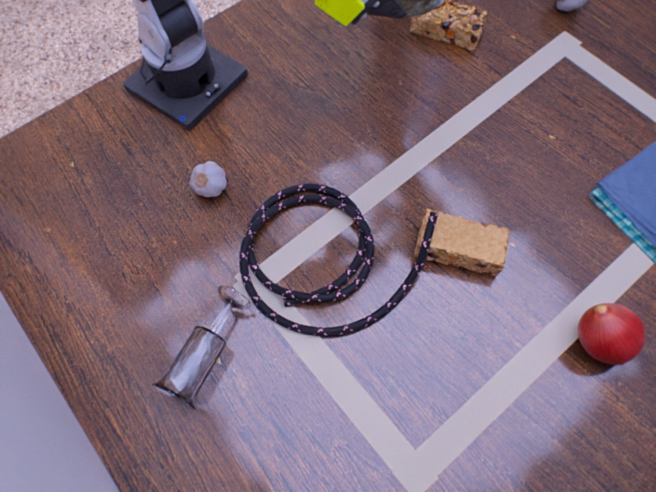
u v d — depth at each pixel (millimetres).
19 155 809
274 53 889
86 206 769
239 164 795
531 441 622
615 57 871
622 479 603
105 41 1915
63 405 634
